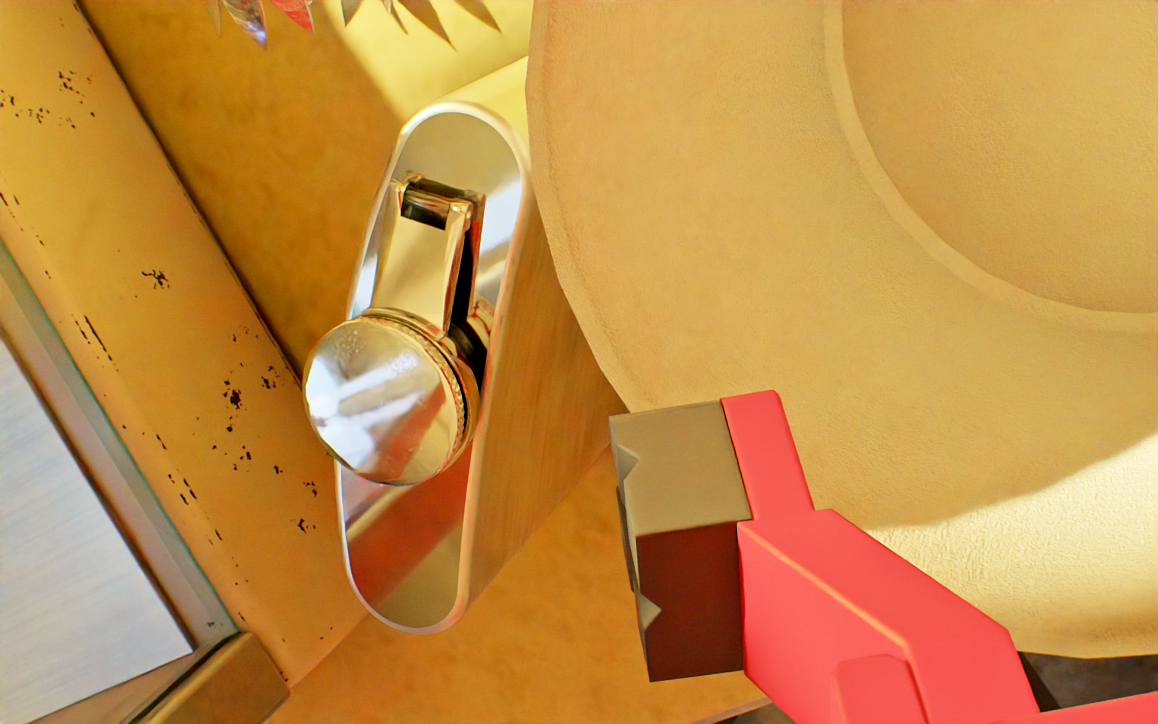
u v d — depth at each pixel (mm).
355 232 397
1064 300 266
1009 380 257
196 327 392
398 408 298
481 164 290
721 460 160
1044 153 260
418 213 296
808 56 261
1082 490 240
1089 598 226
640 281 236
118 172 390
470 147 290
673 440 162
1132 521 233
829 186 263
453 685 431
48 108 380
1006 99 259
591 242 232
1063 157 259
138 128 400
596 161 232
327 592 393
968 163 264
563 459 354
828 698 154
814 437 242
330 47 383
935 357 258
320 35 383
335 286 404
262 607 376
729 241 248
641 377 235
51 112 380
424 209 293
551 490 351
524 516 340
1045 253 265
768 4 252
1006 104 259
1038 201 262
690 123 244
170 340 384
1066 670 1395
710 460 160
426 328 296
